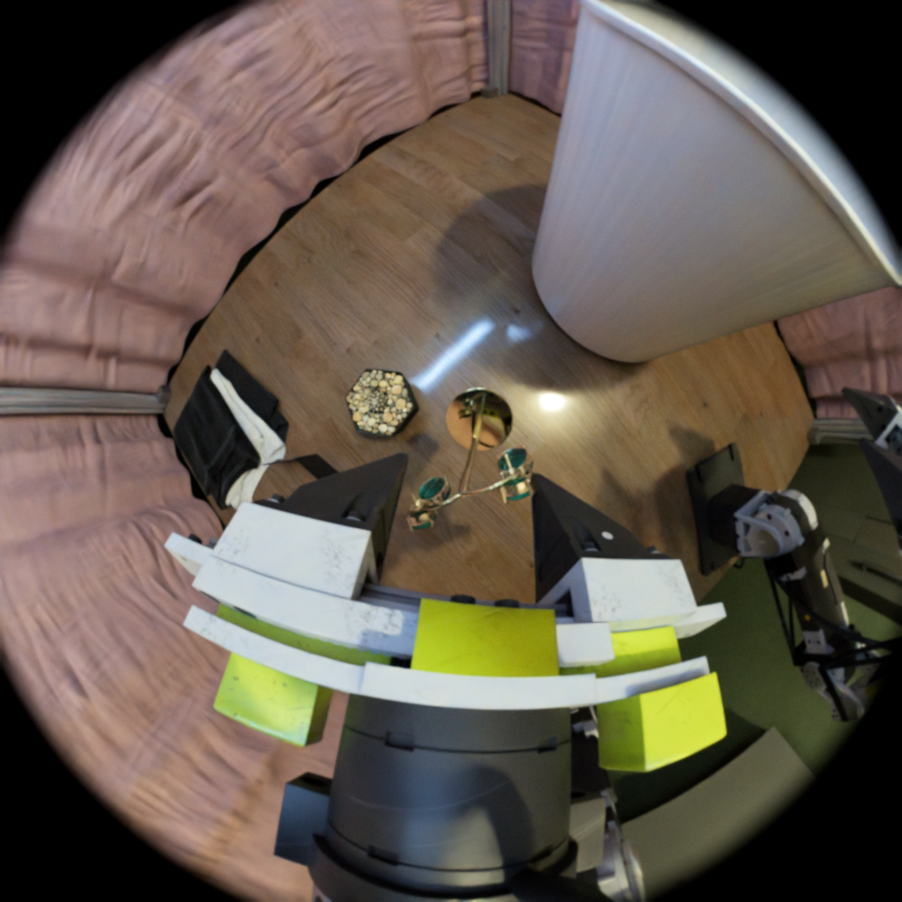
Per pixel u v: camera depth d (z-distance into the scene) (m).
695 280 0.132
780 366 0.323
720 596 0.712
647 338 0.248
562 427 0.386
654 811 0.227
